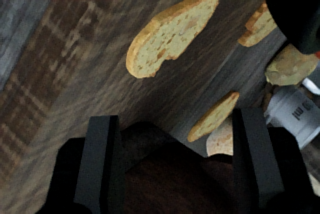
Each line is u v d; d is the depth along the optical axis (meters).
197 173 0.385
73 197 0.133
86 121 0.340
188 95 0.455
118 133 0.156
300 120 0.714
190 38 0.352
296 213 0.115
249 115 0.151
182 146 0.412
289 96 0.722
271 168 0.132
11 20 0.315
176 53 0.353
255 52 0.512
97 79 0.309
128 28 0.293
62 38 0.285
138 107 0.389
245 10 0.408
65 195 0.134
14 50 0.318
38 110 0.301
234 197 0.380
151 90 0.384
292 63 0.557
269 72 0.573
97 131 0.149
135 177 0.373
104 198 0.126
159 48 0.329
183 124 0.507
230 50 0.451
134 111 0.389
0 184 0.326
